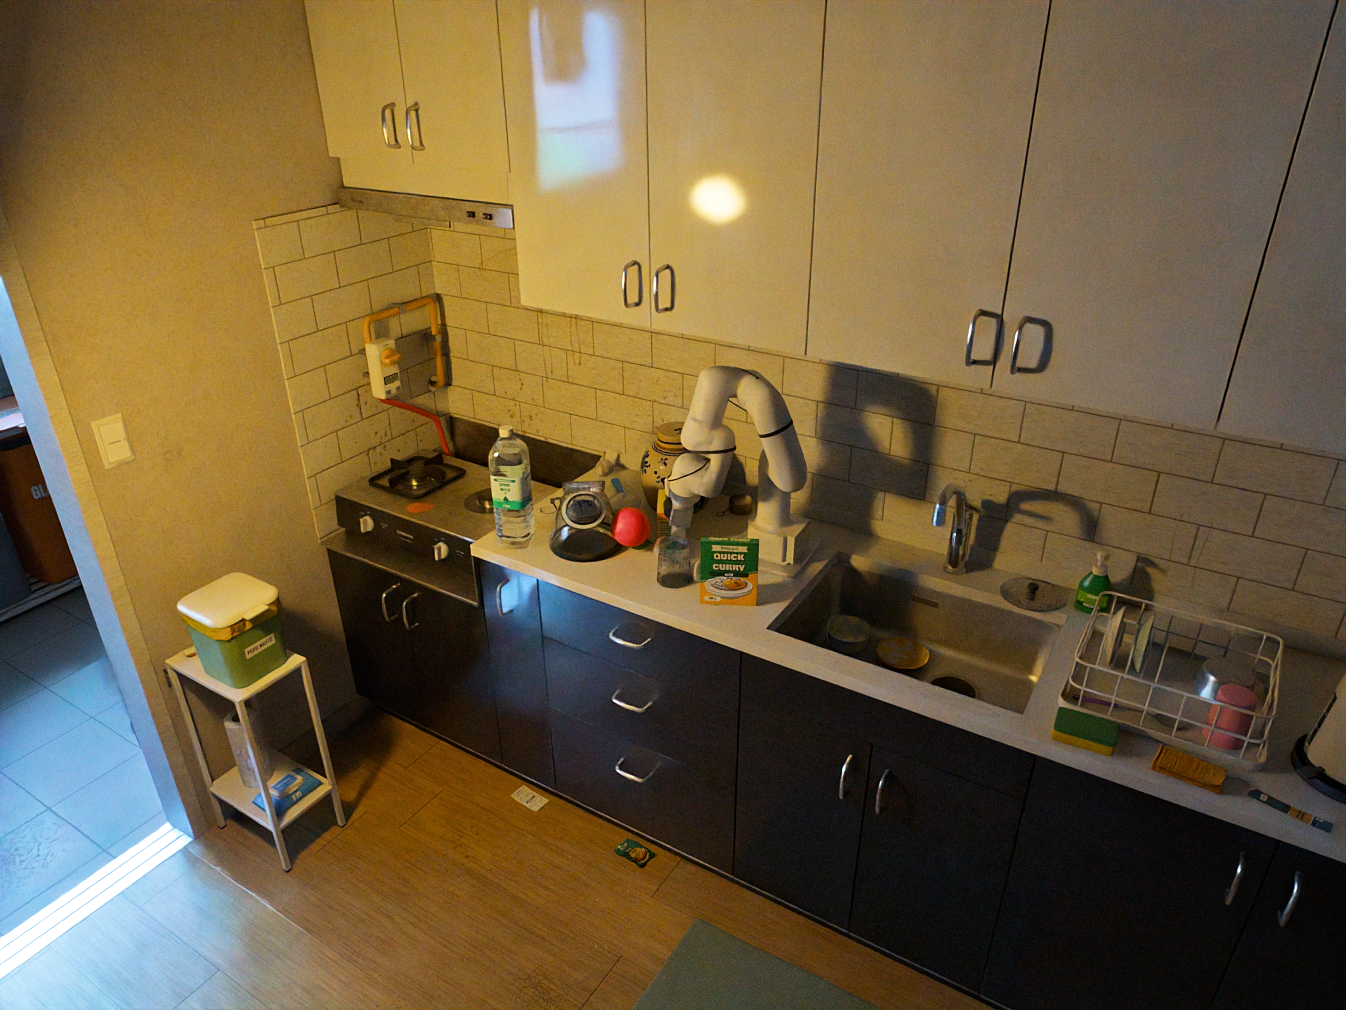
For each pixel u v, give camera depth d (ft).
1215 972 5.793
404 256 9.261
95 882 8.381
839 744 6.718
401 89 7.533
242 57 7.409
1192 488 6.504
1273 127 4.628
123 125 6.784
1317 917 5.288
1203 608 6.772
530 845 8.755
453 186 7.755
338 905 8.169
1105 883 5.968
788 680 6.735
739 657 6.903
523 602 8.001
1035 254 5.465
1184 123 4.818
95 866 8.560
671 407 8.681
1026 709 6.019
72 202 6.621
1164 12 4.679
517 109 7.010
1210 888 5.579
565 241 7.262
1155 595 6.925
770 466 7.215
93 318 6.933
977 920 6.683
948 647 7.594
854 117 5.709
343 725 10.111
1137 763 5.568
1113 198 5.130
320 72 7.935
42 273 6.568
